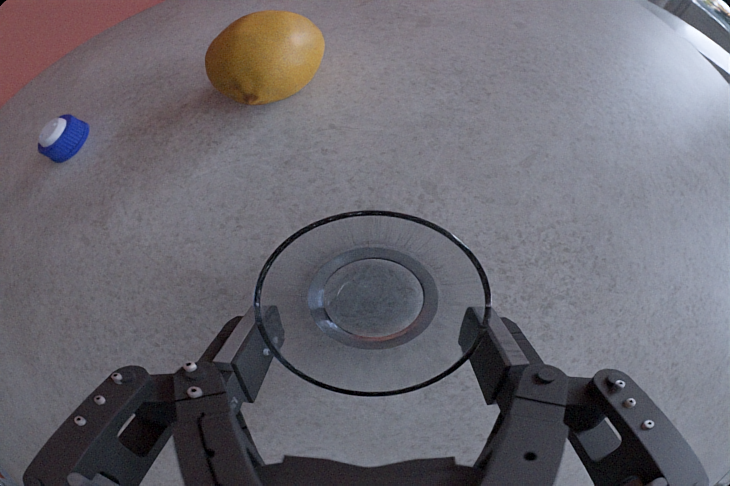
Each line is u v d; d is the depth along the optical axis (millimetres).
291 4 231
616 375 58
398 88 201
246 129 197
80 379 164
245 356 80
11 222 192
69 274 180
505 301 171
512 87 201
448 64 206
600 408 53
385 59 208
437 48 210
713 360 152
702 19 512
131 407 53
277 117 198
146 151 197
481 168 187
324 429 158
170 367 167
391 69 205
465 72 204
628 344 162
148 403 58
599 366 160
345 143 192
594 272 172
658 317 164
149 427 61
